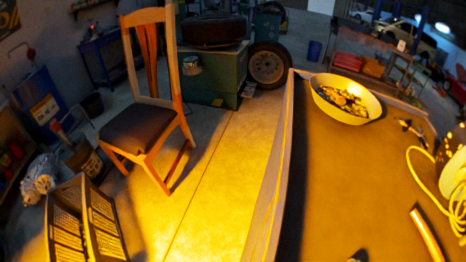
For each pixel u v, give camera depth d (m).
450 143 0.116
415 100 1.763
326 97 0.282
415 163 0.187
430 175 0.164
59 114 1.306
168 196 1.051
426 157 0.193
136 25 0.755
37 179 0.734
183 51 1.408
